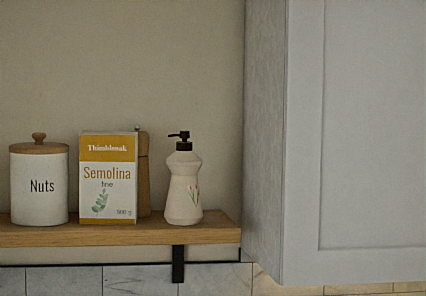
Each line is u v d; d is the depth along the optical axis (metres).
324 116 1.860
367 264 1.900
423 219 1.917
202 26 2.149
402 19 1.864
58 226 1.987
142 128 2.152
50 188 1.976
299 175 1.857
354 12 1.847
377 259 1.903
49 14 2.090
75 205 2.146
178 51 2.146
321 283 1.889
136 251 2.180
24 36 2.087
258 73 2.042
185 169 2.004
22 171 1.968
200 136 2.175
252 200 2.102
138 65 2.135
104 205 2.009
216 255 2.212
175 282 2.189
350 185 1.884
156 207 2.177
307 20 1.826
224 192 2.198
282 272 1.875
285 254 1.870
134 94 2.141
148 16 2.127
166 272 2.189
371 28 1.856
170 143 2.166
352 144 1.875
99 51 2.117
